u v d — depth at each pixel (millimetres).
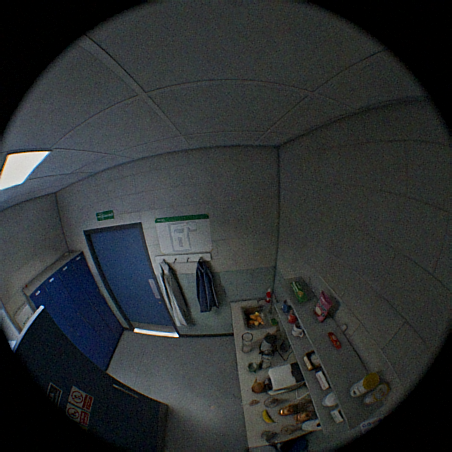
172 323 2057
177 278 1767
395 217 315
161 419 620
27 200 642
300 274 1168
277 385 623
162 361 1666
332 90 274
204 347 2006
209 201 1492
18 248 480
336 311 664
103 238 1597
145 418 453
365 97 218
